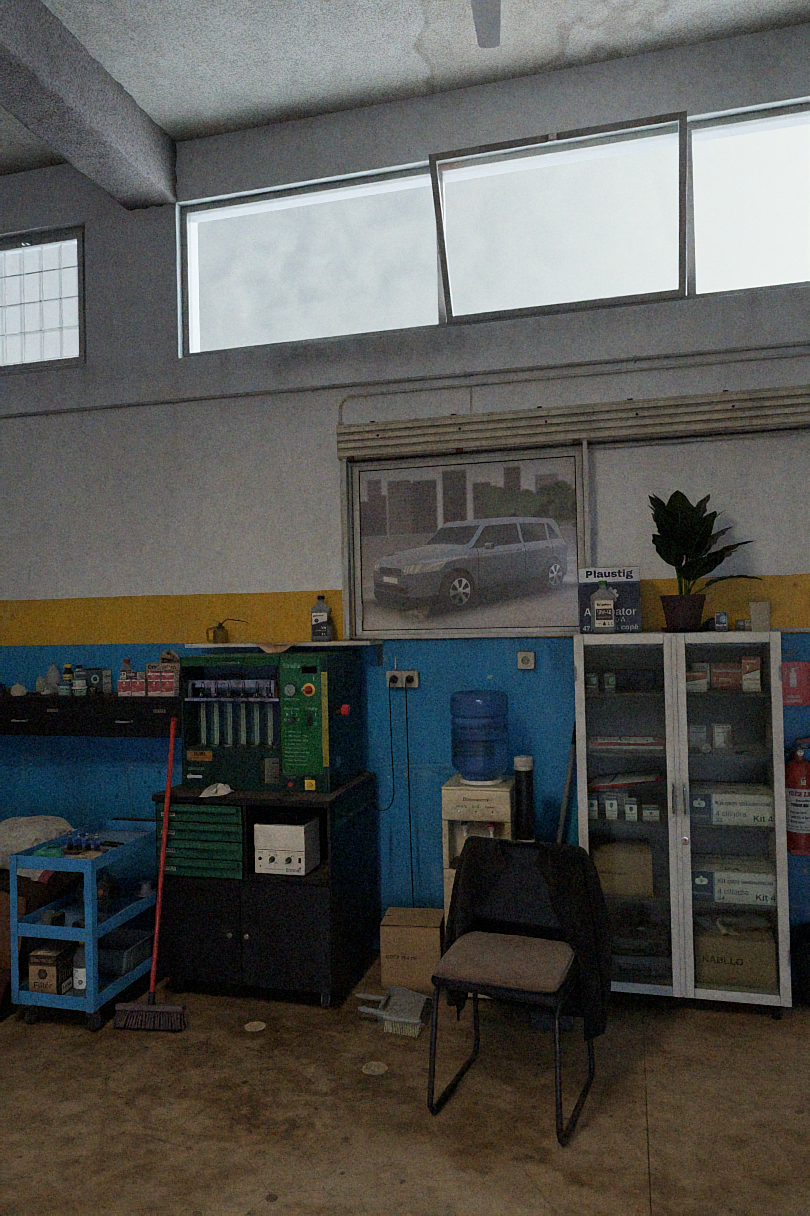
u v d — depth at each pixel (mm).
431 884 4343
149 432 4796
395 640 4405
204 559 4698
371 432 4330
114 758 4836
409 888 4373
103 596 4865
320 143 4540
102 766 4856
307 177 4558
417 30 3904
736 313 3983
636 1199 2483
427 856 4350
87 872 3523
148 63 4091
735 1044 3359
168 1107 3011
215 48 3995
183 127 4625
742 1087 3054
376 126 4458
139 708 4436
